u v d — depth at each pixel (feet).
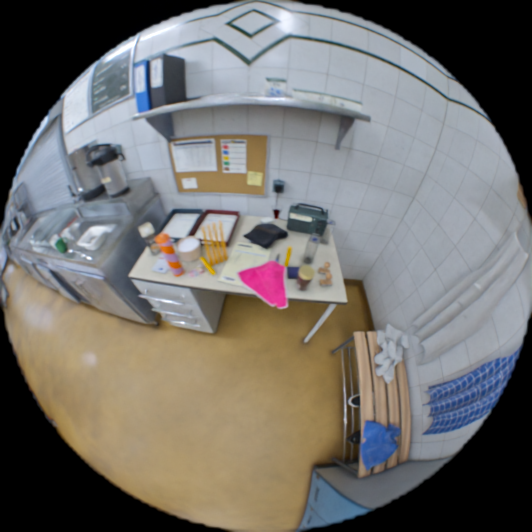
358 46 1.204
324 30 1.073
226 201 4.013
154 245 2.977
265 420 3.251
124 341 4.104
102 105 1.882
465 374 1.309
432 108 1.643
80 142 2.460
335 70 1.736
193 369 3.925
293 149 2.994
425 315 2.625
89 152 2.175
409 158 2.640
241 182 3.571
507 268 0.889
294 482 2.153
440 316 2.203
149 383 3.496
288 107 2.398
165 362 3.937
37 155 1.830
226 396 3.574
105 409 2.669
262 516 1.279
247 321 4.930
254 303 5.328
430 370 2.219
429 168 2.610
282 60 1.725
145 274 2.802
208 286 2.736
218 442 2.807
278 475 2.306
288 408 3.456
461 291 1.846
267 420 3.253
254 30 1.221
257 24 1.094
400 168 2.859
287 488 2.031
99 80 1.254
